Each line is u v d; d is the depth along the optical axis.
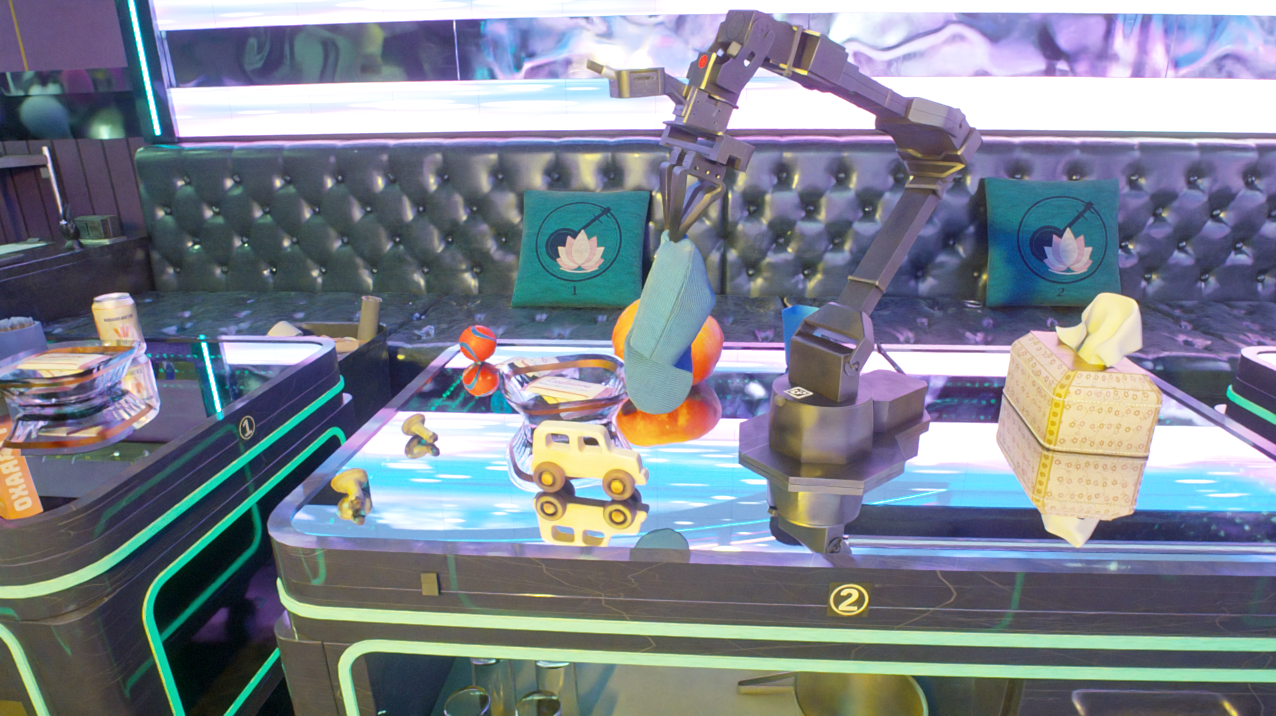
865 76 0.724
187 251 2.503
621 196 2.270
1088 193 2.144
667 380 0.772
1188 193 2.220
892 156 2.257
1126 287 2.304
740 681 1.048
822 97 2.356
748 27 0.629
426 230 2.419
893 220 0.853
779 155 2.283
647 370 0.762
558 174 2.361
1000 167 2.241
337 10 2.365
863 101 0.754
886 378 0.959
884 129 0.837
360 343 1.711
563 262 2.195
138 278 2.476
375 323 1.730
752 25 0.624
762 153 2.281
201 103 2.500
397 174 2.388
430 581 0.667
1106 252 2.128
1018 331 1.926
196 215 2.462
